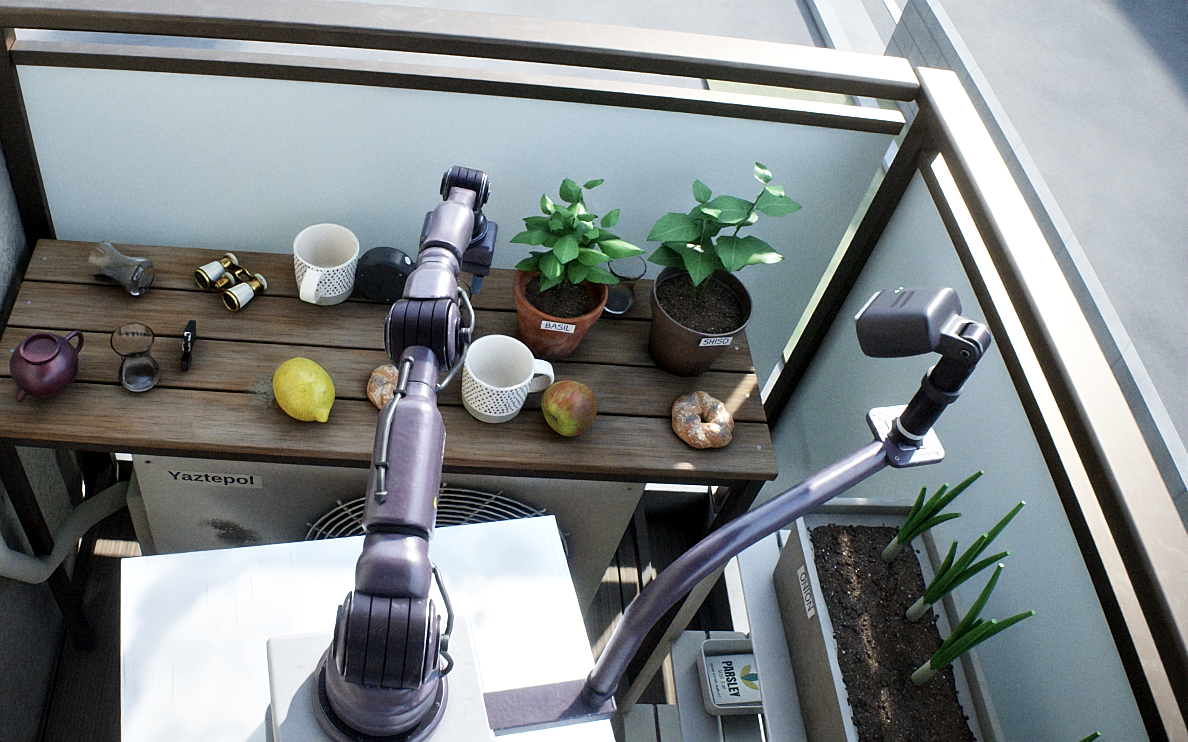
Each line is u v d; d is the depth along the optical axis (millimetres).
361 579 874
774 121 1432
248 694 1149
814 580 1109
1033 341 1087
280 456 1388
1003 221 1181
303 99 1419
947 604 1116
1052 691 1042
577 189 1422
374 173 1522
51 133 1457
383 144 1480
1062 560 1050
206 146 1480
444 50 1322
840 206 1568
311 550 1277
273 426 1381
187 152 1489
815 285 1705
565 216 1324
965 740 1021
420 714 926
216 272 1518
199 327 1479
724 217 1329
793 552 1180
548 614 1252
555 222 1353
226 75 1374
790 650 1184
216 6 1301
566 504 1578
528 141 1476
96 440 1350
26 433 1339
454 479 1524
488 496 1673
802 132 1459
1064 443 1070
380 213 1583
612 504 1579
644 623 859
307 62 1372
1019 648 1110
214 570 1245
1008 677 1124
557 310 1445
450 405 1441
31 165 1481
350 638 842
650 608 850
